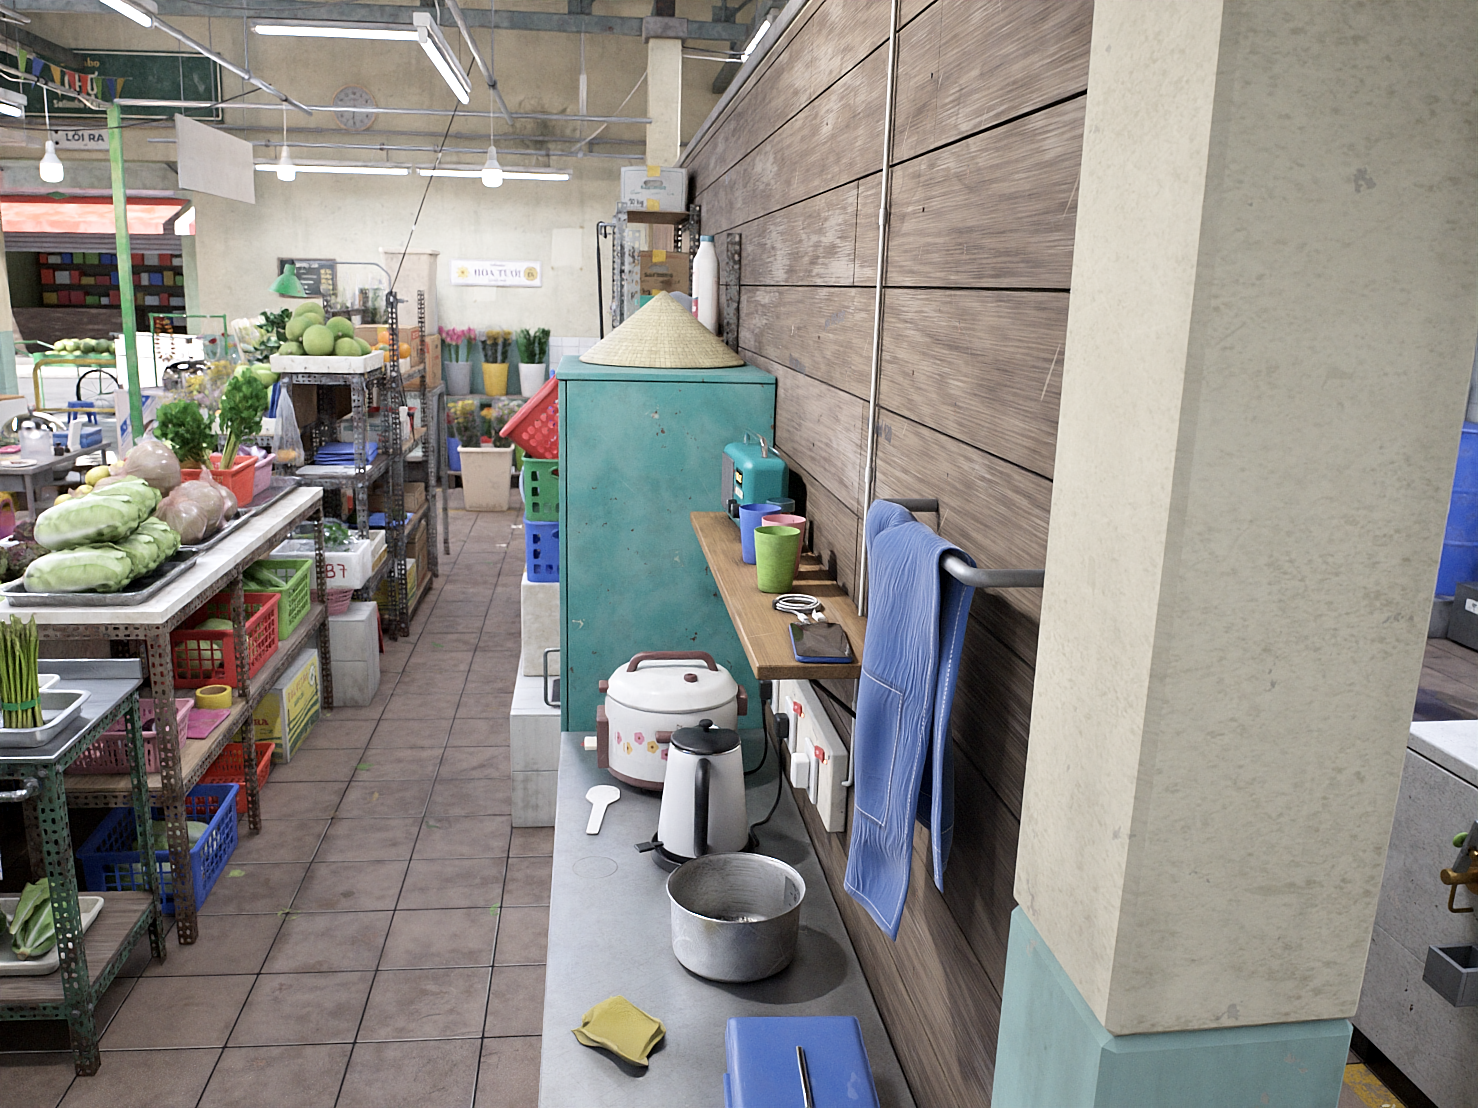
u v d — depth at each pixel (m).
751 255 2.846
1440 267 0.693
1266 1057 0.817
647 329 2.648
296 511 4.152
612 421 2.430
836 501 1.863
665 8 7.170
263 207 9.703
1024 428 1.054
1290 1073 0.824
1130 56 0.761
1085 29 0.915
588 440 2.433
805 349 2.138
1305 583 0.731
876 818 1.189
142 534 3.049
